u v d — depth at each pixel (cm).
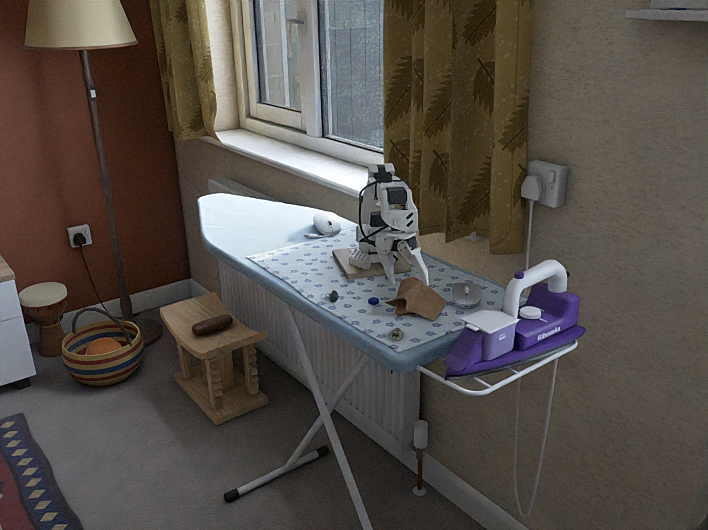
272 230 174.2
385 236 118.4
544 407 165.4
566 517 168.9
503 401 176.8
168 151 313.2
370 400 212.3
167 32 259.5
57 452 229.5
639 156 128.7
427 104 153.2
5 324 251.2
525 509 180.6
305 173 219.7
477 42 146.7
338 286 141.2
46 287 286.1
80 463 224.0
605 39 128.3
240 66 273.5
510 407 175.2
